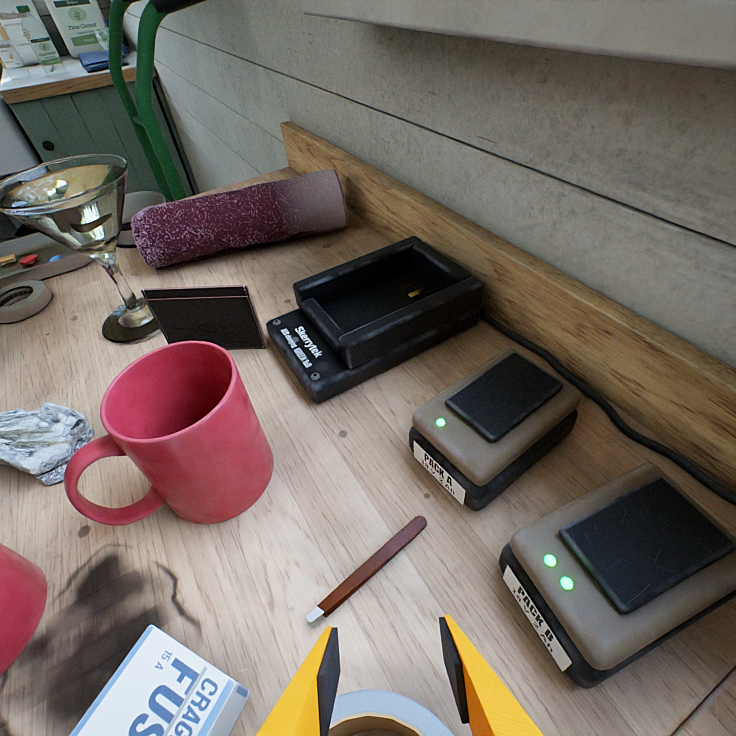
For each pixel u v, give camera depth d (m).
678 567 0.205
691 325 0.279
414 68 0.406
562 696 0.216
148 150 1.053
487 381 0.298
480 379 0.300
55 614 0.265
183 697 0.206
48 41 1.554
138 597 0.268
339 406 0.362
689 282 0.269
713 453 0.281
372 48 0.449
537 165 0.331
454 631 0.123
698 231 0.253
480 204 0.405
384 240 0.548
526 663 0.226
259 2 0.636
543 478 0.300
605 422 0.327
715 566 0.209
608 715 0.210
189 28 1.019
